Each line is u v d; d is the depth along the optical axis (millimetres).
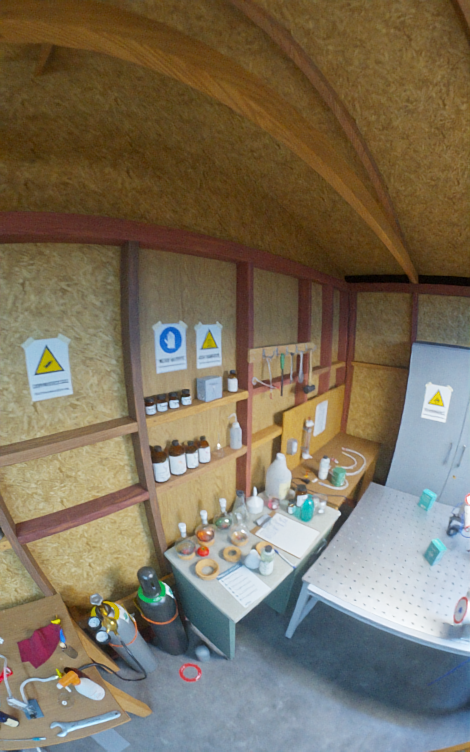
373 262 1821
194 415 1206
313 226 1587
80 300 766
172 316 1041
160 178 863
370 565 945
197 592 920
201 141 943
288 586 1143
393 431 2093
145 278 925
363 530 1195
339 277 2148
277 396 1675
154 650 980
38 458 719
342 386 2248
